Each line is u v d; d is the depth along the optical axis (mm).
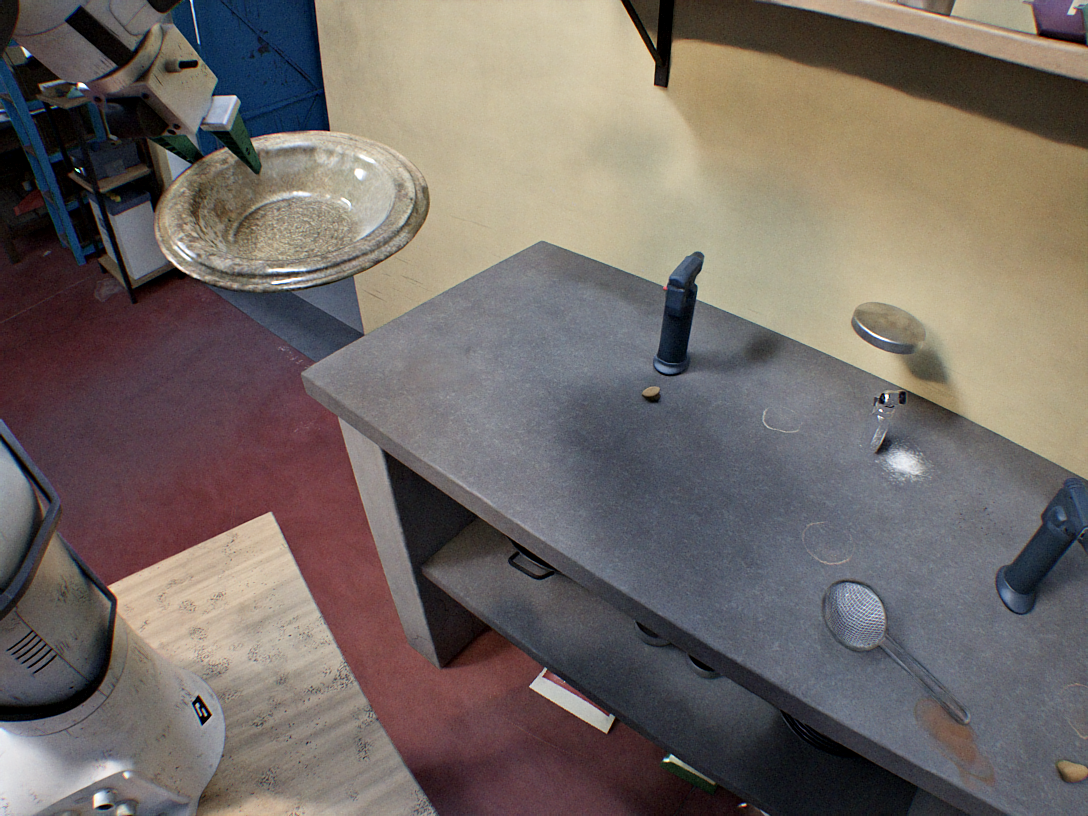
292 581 566
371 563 1575
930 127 665
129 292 2515
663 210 996
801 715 535
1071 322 657
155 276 2595
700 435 788
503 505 696
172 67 373
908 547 651
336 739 452
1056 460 753
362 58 1241
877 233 788
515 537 700
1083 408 693
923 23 447
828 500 707
